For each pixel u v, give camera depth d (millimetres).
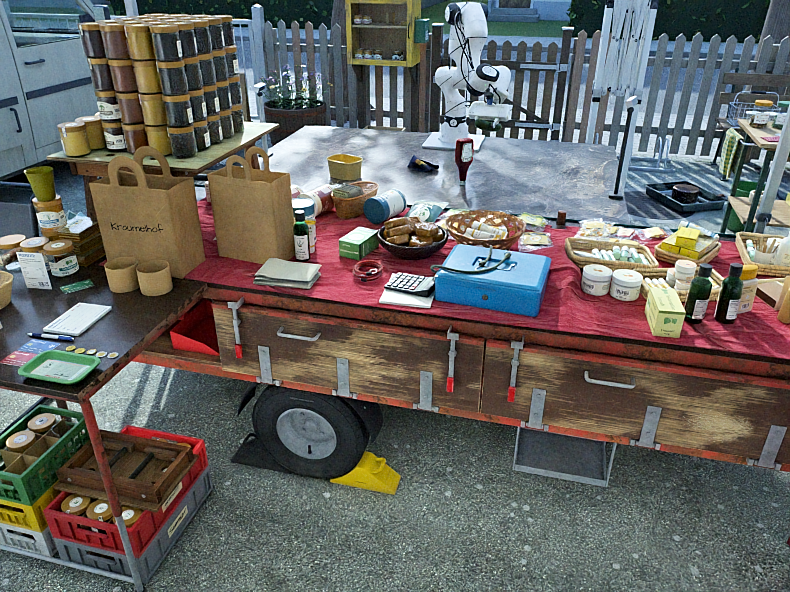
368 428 2084
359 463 2227
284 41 6337
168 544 2004
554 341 1713
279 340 1932
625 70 4468
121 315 1747
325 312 1864
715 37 5374
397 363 1857
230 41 2175
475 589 1896
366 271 1991
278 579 1924
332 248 2146
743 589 1899
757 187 3595
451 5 3083
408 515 2145
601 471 1960
